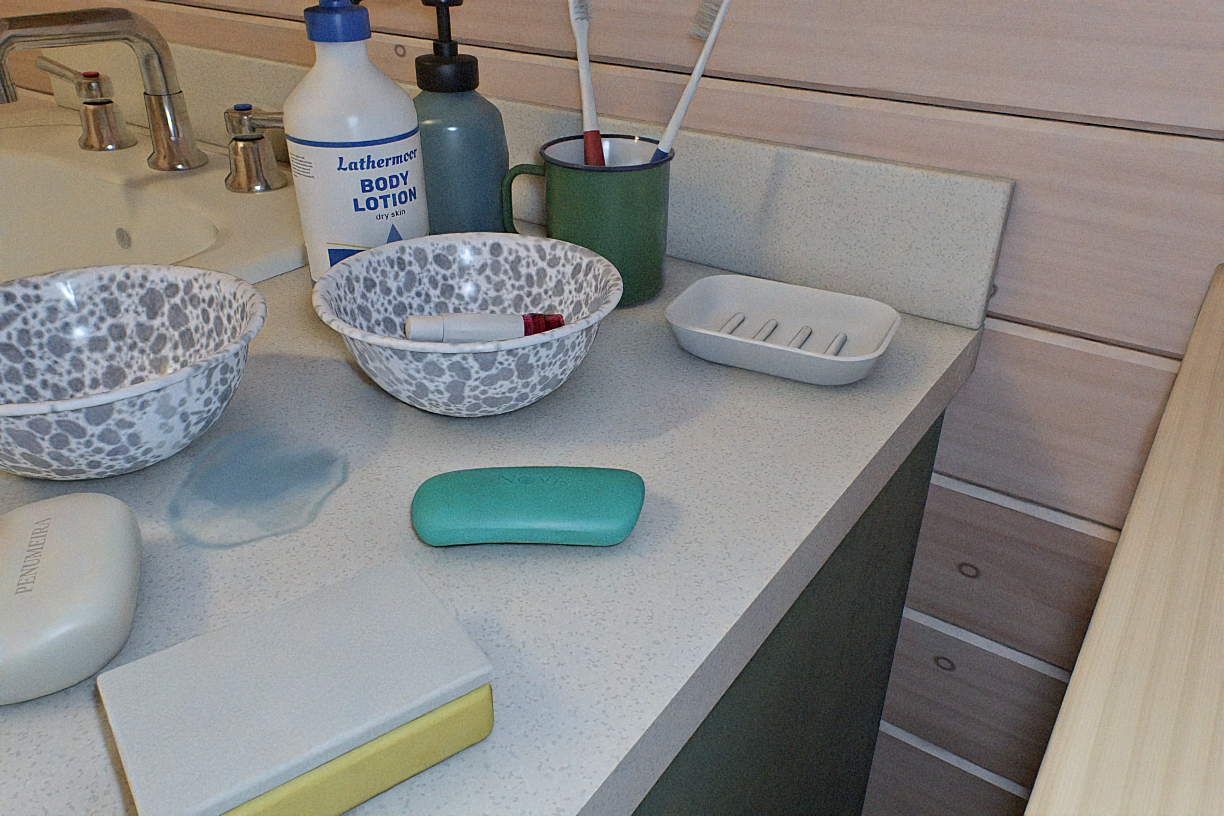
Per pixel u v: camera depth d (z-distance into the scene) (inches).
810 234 23.76
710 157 24.50
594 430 18.05
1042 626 25.28
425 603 11.85
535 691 12.21
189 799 9.32
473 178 24.35
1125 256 20.56
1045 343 22.26
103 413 14.48
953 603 26.56
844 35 22.06
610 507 14.54
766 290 22.50
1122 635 9.63
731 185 24.48
